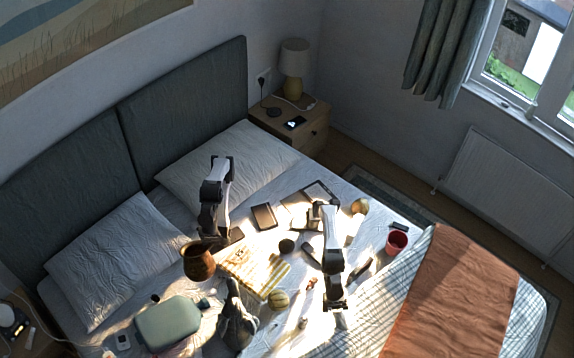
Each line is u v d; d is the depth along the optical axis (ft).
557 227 6.939
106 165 5.553
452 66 6.817
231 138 6.882
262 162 6.555
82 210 5.575
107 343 4.795
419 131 8.696
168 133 6.326
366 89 9.032
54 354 4.961
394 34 7.576
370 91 8.987
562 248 7.151
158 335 4.792
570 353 6.361
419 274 5.450
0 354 4.456
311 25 8.363
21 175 4.319
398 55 7.842
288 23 7.664
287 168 6.820
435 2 5.883
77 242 5.399
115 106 5.270
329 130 10.463
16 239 4.664
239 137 6.912
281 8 7.196
